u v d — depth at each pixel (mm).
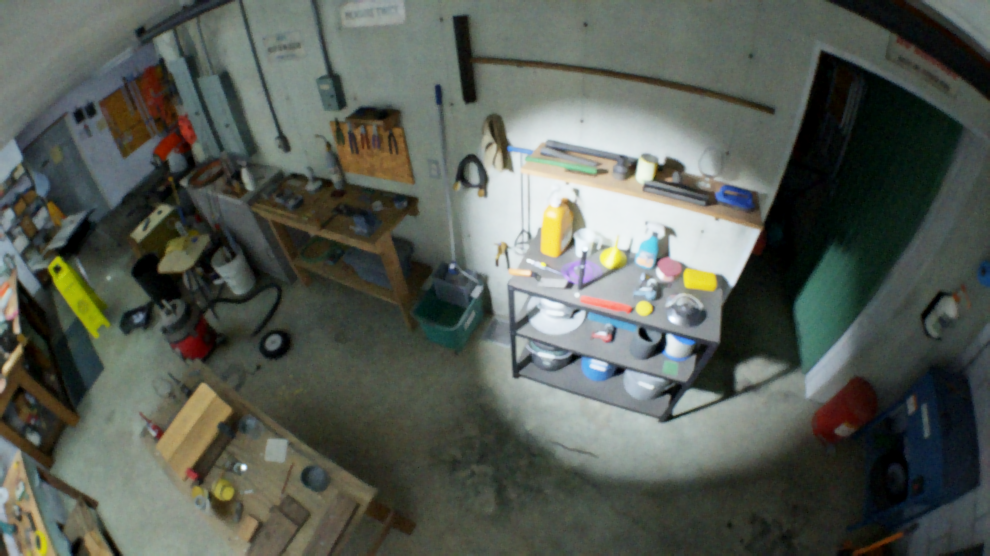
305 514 1144
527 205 1966
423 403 2281
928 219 1042
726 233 1566
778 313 2530
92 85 3350
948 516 645
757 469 1747
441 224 2341
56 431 1651
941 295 1055
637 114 1404
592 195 1760
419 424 2180
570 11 1228
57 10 185
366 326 2723
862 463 1545
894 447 1390
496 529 1717
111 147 4274
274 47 1869
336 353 2561
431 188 2166
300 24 1696
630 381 2087
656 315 1584
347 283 2600
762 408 2022
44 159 3046
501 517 1765
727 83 1154
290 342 2622
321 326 2735
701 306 1564
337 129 2098
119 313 2874
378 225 2071
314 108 2099
